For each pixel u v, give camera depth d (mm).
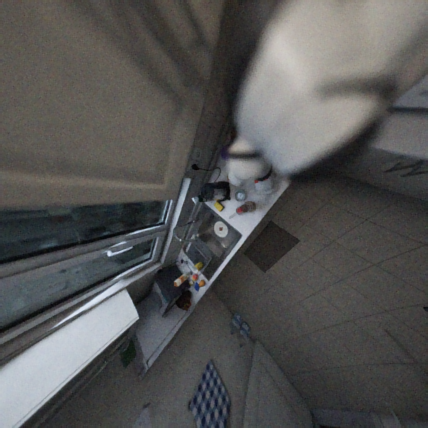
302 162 153
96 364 937
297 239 1483
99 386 1374
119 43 191
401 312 1180
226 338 2060
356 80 115
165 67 229
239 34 123
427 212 1009
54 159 203
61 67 170
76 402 1301
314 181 164
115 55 192
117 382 1416
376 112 126
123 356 1343
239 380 1794
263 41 115
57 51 165
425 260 1057
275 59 117
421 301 1115
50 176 214
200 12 231
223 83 641
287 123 134
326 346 1559
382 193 1083
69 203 243
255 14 113
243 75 132
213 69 570
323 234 1339
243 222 908
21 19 150
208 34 252
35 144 186
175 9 209
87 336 867
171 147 323
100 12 171
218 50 548
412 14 124
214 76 589
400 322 1198
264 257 1777
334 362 1551
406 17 125
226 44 560
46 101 174
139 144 263
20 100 166
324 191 1268
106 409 1319
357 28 116
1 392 710
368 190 1117
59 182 220
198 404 1475
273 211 1588
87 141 212
